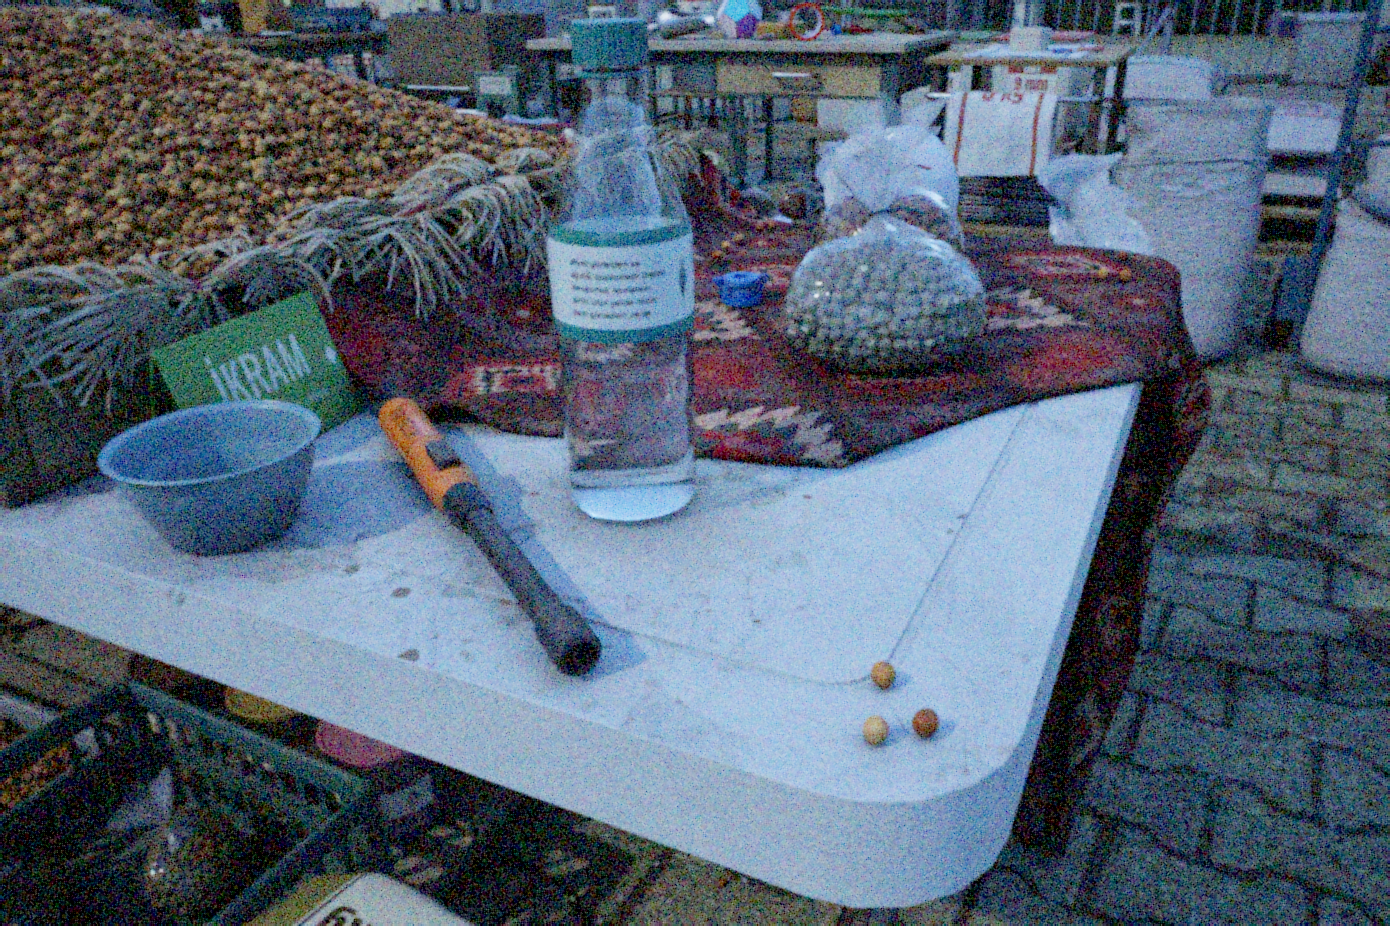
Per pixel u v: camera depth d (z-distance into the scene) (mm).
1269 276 3548
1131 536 1067
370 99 913
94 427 544
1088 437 565
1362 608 1724
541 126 1084
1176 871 1230
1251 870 1232
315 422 490
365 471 545
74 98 763
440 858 1174
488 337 704
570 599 428
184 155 721
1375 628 1672
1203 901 1189
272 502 462
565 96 7822
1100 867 1241
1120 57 2698
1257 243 3868
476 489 478
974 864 346
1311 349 2636
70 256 616
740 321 758
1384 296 2503
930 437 569
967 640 396
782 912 1188
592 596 430
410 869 1160
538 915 1191
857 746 343
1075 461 538
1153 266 868
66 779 1167
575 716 361
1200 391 938
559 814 1335
